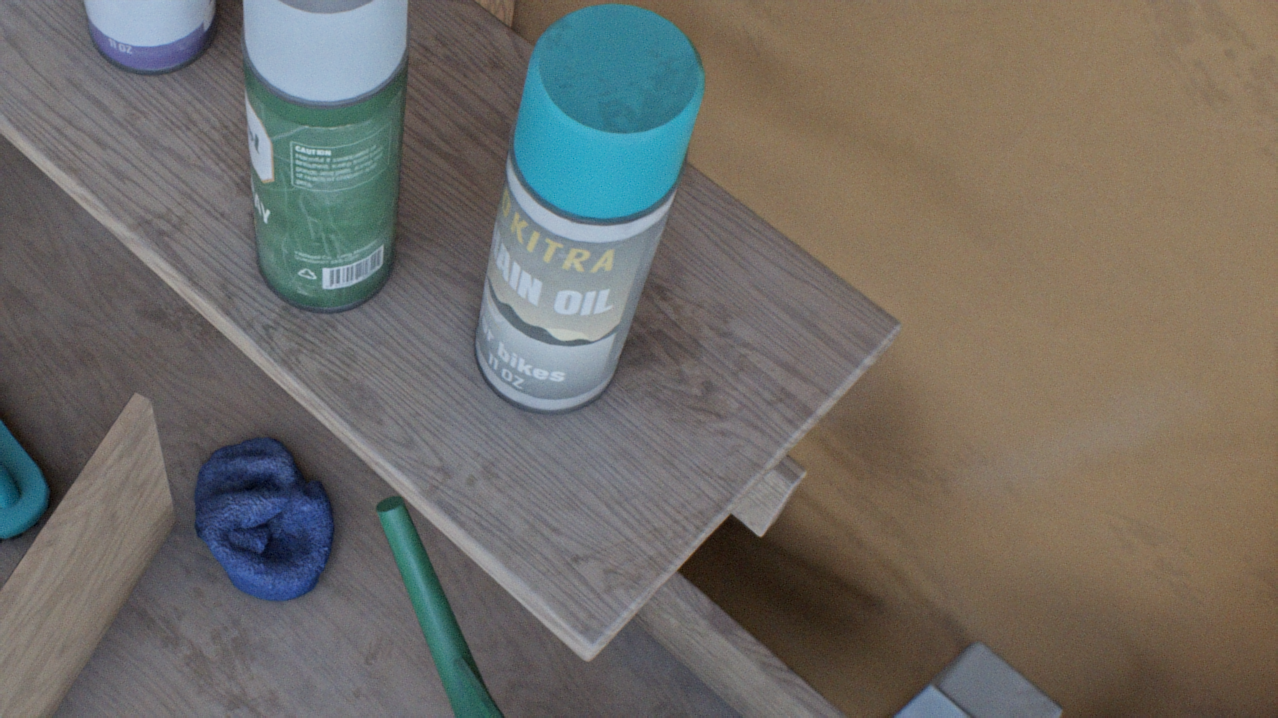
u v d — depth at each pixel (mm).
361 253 774
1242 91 700
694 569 1409
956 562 1100
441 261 828
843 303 814
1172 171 754
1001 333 914
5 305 1389
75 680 1246
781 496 970
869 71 854
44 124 868
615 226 642
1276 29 670
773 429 785
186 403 1347
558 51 612
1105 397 887
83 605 1179
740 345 805
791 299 815
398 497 1042
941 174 865
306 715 1233
